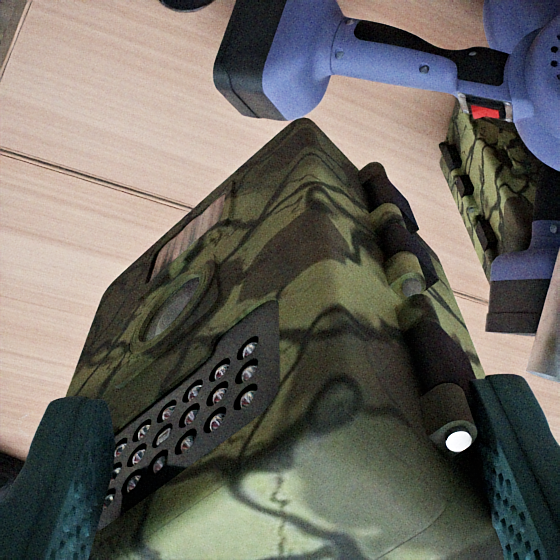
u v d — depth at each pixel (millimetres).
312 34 441
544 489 114
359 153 614
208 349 164
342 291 147
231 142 589
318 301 142
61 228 629
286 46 435
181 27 509
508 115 424
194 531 127
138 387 179
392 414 126
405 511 125
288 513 125
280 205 195
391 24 529
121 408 178
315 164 204
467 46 550
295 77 442
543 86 379
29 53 505
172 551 129
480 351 851
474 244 562
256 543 128
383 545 129
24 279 667
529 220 488
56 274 668
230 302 174
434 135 610
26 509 116
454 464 134
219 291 183
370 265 178
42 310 700
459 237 705
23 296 683
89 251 653
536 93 387
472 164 555
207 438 138
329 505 124
